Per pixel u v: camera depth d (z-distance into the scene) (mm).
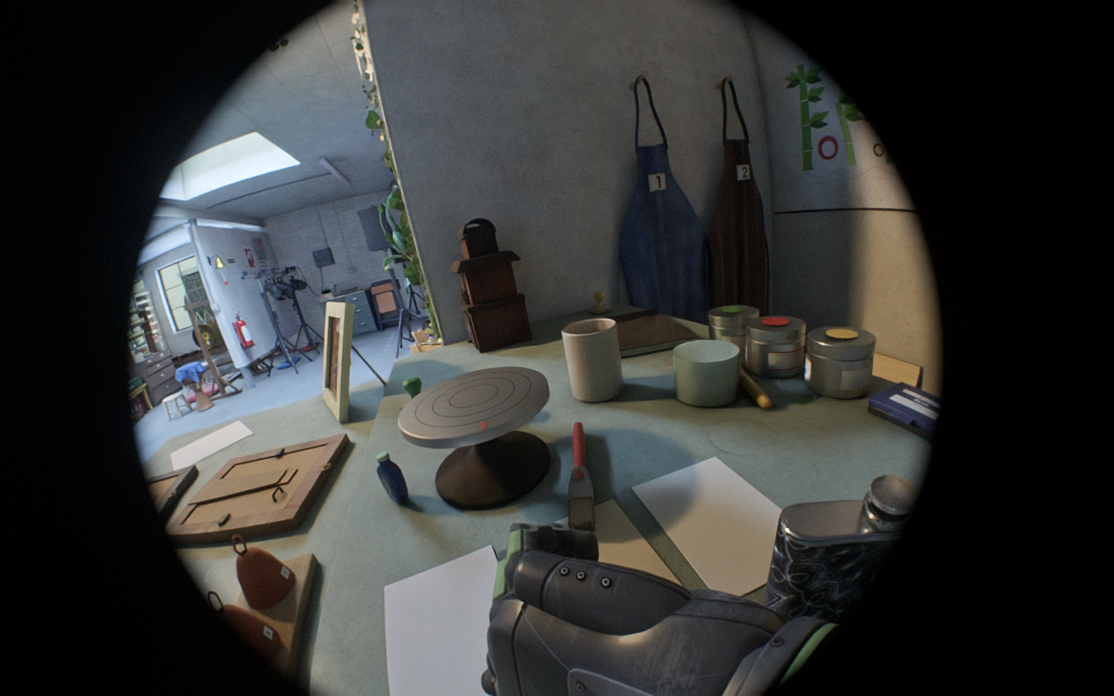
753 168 1259
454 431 345
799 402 446
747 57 1130
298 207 5930
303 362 5460
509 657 116
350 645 250
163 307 5746
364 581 312
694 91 1116
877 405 375
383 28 831
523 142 1022
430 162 969
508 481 399
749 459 371
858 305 1096
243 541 330
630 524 323
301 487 527
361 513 409
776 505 304
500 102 973
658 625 94
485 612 265
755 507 307
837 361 416
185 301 3969
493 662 123
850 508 133
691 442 422
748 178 1176
